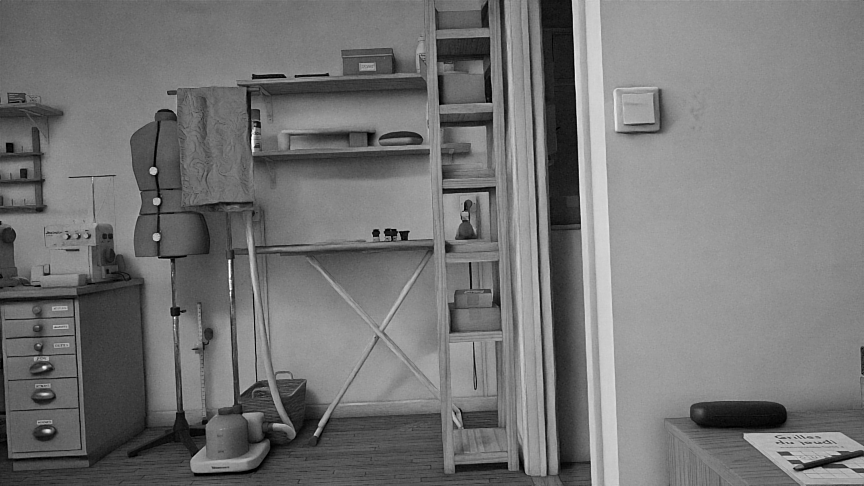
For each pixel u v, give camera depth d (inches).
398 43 123.89
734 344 46.10
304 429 117.49
